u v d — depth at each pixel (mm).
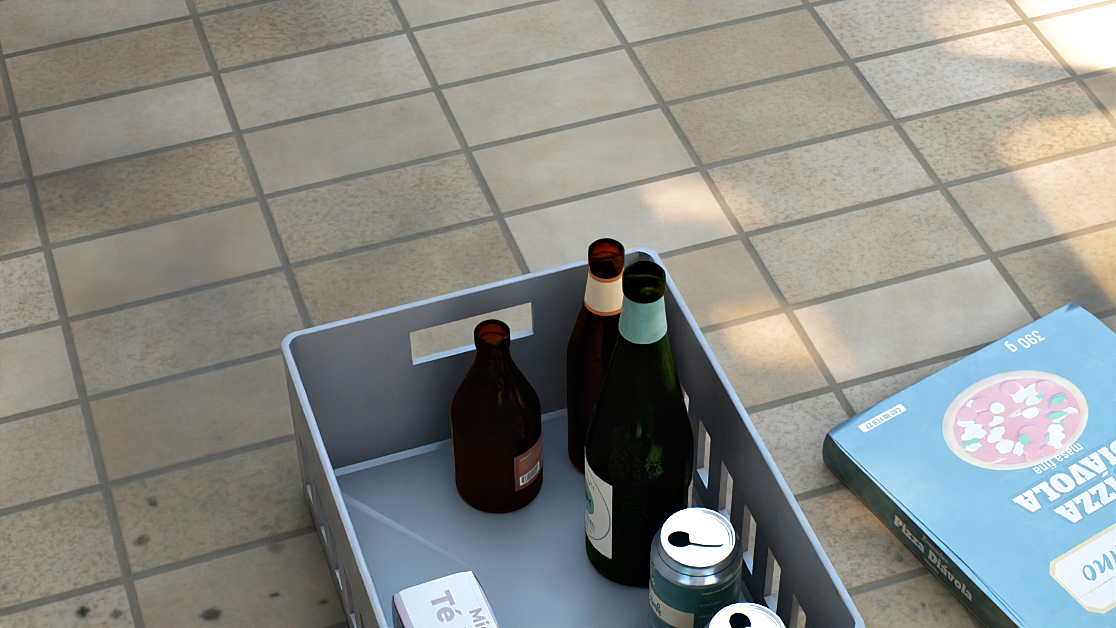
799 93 1980
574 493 1611
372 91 1989
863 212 1856
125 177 1902
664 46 2036
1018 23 2057
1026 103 1965
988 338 1739
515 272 1804
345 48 2039
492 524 1589
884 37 2042
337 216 1860
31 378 1718
